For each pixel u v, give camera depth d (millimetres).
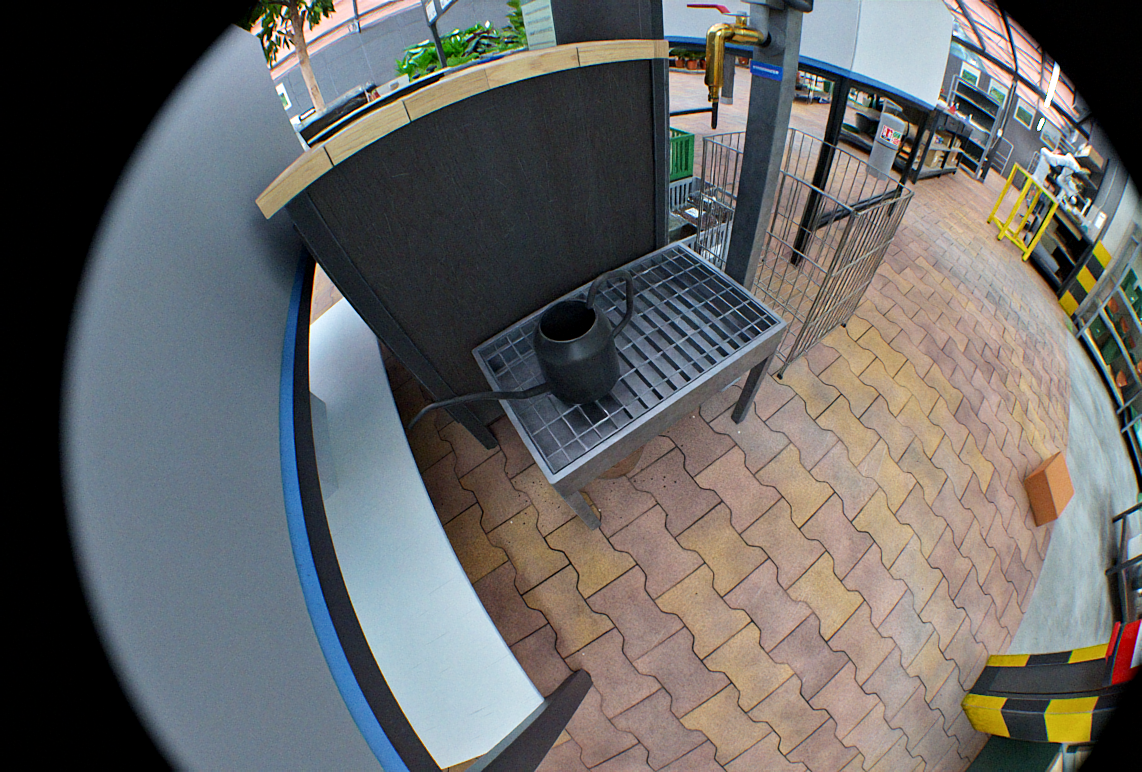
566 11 365
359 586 626
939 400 986
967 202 1948
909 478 879
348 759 101
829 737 583
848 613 739
